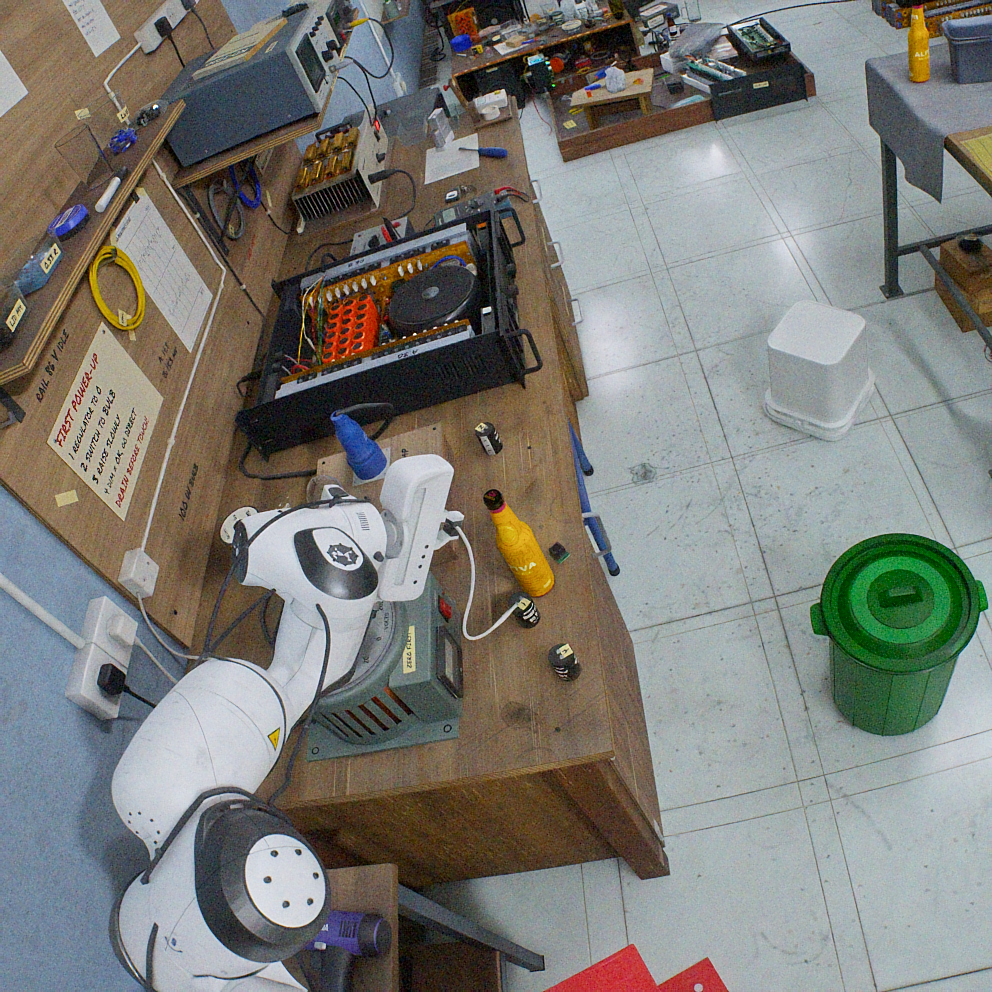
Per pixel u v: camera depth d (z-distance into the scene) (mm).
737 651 2008
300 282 1922
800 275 2817
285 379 1667
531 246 1913
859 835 1623
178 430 1578
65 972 935
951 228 2734
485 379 1599
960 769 1631
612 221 3391
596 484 2501
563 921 1710
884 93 1997
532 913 1742
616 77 3633
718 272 2963
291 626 869
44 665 1088
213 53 1792
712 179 3381
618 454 2550
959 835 1543
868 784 1687
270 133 1719
